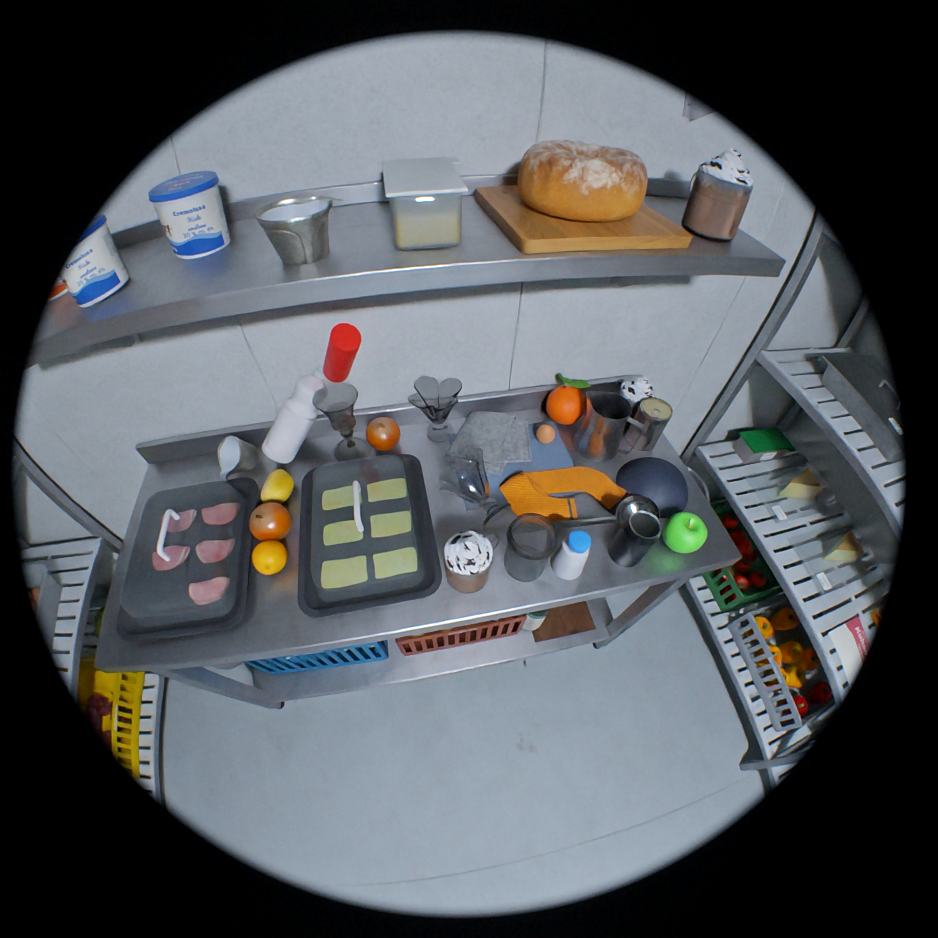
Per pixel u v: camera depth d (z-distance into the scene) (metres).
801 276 0.789
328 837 1.077
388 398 0.937
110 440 0.855
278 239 0.413
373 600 0.681
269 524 0.720
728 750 1.209
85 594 0.947
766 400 1.234
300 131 0.495
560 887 0.978
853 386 0.776
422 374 0.899
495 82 0.487
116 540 1.121
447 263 0.439
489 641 1.296
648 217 0.512
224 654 0.635
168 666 0.631
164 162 0.469
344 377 0.800
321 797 1.152
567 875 1.004
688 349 0.988
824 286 0.874
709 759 1.198
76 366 0.686
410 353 0.848
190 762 1.184
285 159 0.521
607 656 1.440
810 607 0.924
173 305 0.404
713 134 0.566
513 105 0.517
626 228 0.478
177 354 0.732
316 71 0.431
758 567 1.438
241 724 1.281
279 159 0.519
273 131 0.486
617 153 0.463
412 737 1.277
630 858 1.020
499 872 1.021
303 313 0.728
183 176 0.441
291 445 0.848
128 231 0.523
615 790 1.162
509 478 0.863
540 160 0.447
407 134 0.529
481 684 1.386
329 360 0.731
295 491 0.850
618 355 0.964
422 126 0.523
